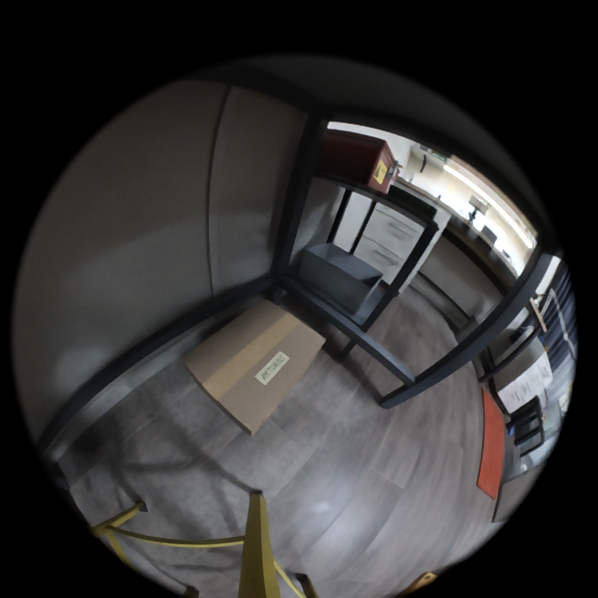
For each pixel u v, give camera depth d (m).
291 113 0.169
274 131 0.204
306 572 0.135
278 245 0.474
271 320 0.453
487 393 0.740
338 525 0.265
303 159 0.269
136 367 0.361
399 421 0.516
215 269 0.404
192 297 0.414
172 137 0.097
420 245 0.282
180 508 0.215
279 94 0.082
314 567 0.152
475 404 0.650
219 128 0.131
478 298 0.970
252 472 0.342
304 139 0.227
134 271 0.234
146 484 0.219
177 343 0.456
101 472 0.155
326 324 0.745
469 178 0.388
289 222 0.406
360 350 0.696
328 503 0.313
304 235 0.622
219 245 0.375
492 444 0.444
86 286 0.148
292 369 0.376
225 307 0.448
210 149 0.169
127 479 0.197
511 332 0.747
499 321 0.175
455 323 1.252
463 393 0.686
